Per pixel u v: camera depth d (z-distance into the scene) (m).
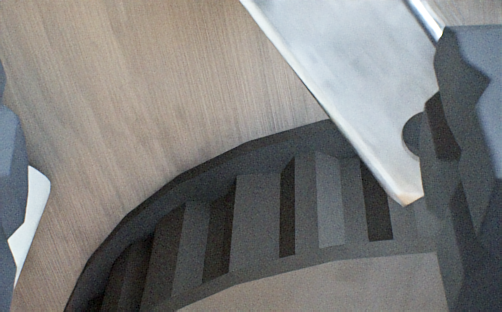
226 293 0.148
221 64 0.173
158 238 0.185
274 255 0.161
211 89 0.176
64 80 0.176
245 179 0.182
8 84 0.178
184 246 0.175
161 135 0.183
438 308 0.144
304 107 0.178
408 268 0.142
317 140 0.177
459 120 0.066
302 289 0.145
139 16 0.168
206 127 0.182
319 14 0.095
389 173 0.099
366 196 0.167
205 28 0.168
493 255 0.061
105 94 0.178
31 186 0.183
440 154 0.070
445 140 0.070
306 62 0.097
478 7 0.164
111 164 0.188
